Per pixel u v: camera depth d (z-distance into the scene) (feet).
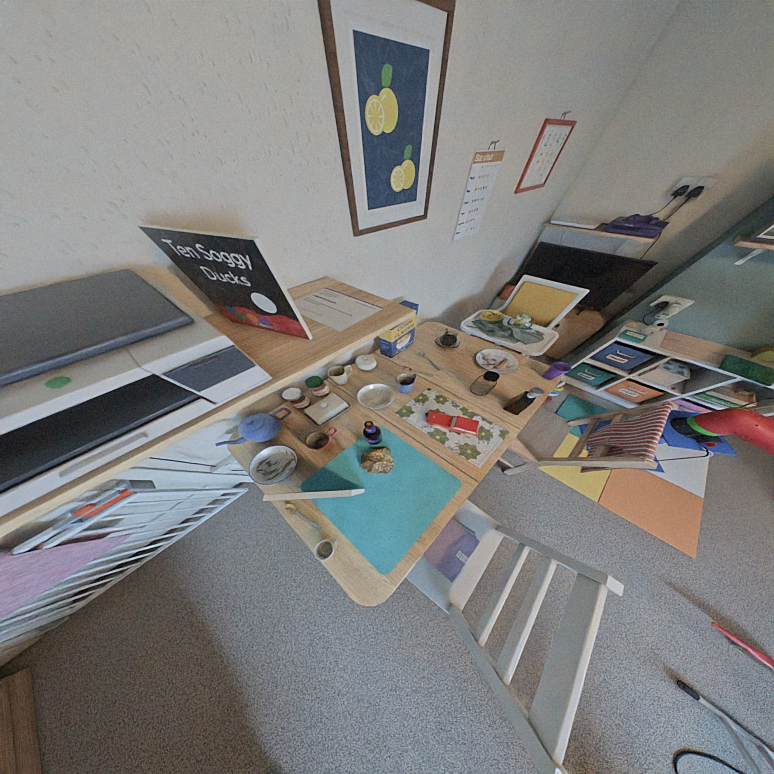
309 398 2.949
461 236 3.104
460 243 3.237
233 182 1.244
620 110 3.554
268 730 2.498
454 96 1.730
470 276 4.279
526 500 4.066
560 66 2.223
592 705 2.599
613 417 2.976
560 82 2.371
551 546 3.609
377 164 1.675
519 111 2.269
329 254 1.949
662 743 2.435
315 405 2.649
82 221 1.007
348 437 2.563
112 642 2.940
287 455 2.377
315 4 1.023
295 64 1.104
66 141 0.861
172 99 0.949
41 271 1.026
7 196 0.858
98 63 0.804
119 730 2.502
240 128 1.128
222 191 1.240
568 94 2.584
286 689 2.683
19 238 0.934
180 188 1.132
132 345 0.792
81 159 0.906
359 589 1.703
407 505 2.084
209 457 2.775
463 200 2.614
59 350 0.693
